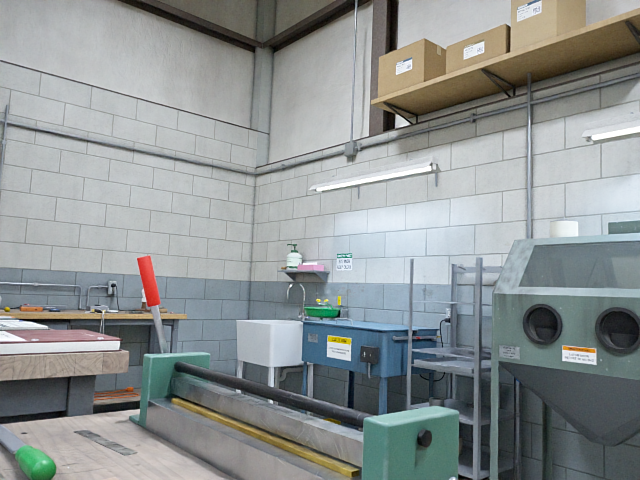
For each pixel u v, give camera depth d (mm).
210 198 5347
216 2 5672
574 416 2525
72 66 4686
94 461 665
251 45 5919
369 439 469
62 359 904
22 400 912
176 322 4454
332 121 5052
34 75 4346
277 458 566
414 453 476
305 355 3866
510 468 3061
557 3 2990
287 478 550
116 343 974
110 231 4686
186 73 5404
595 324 2333
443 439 504
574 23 3123
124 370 971
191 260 5180
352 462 531
